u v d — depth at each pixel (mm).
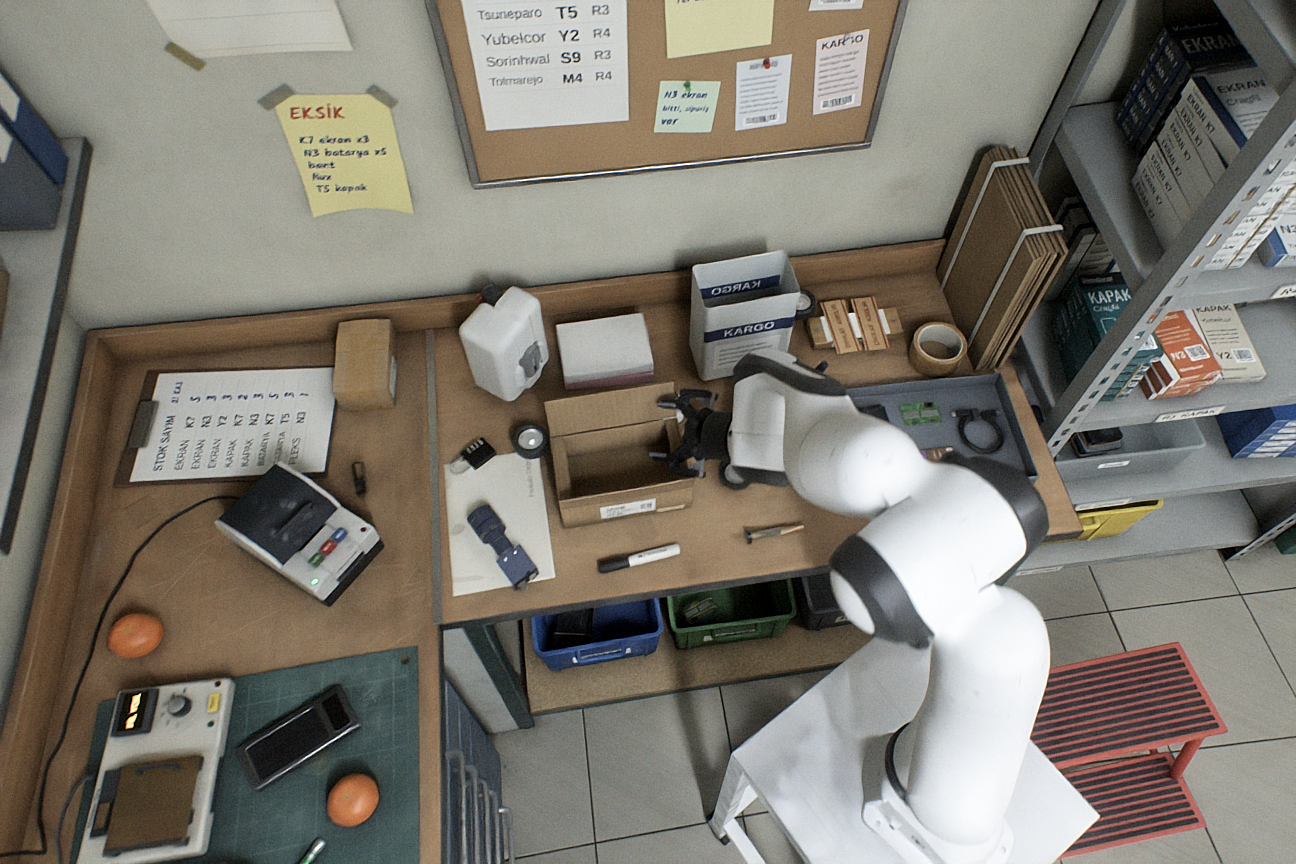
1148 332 1385
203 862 1261
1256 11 1096
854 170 1575
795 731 1419
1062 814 1371
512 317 1497
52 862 1268
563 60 1284
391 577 1465
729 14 1266
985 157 1537
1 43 1184
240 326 1628
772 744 1409
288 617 1431
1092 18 1399
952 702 931
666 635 2164
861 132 1487
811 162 1542
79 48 1199
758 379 1196
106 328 1627
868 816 1353
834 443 926
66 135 1299
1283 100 1064
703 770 2141
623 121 1390
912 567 837
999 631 851
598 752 2158
